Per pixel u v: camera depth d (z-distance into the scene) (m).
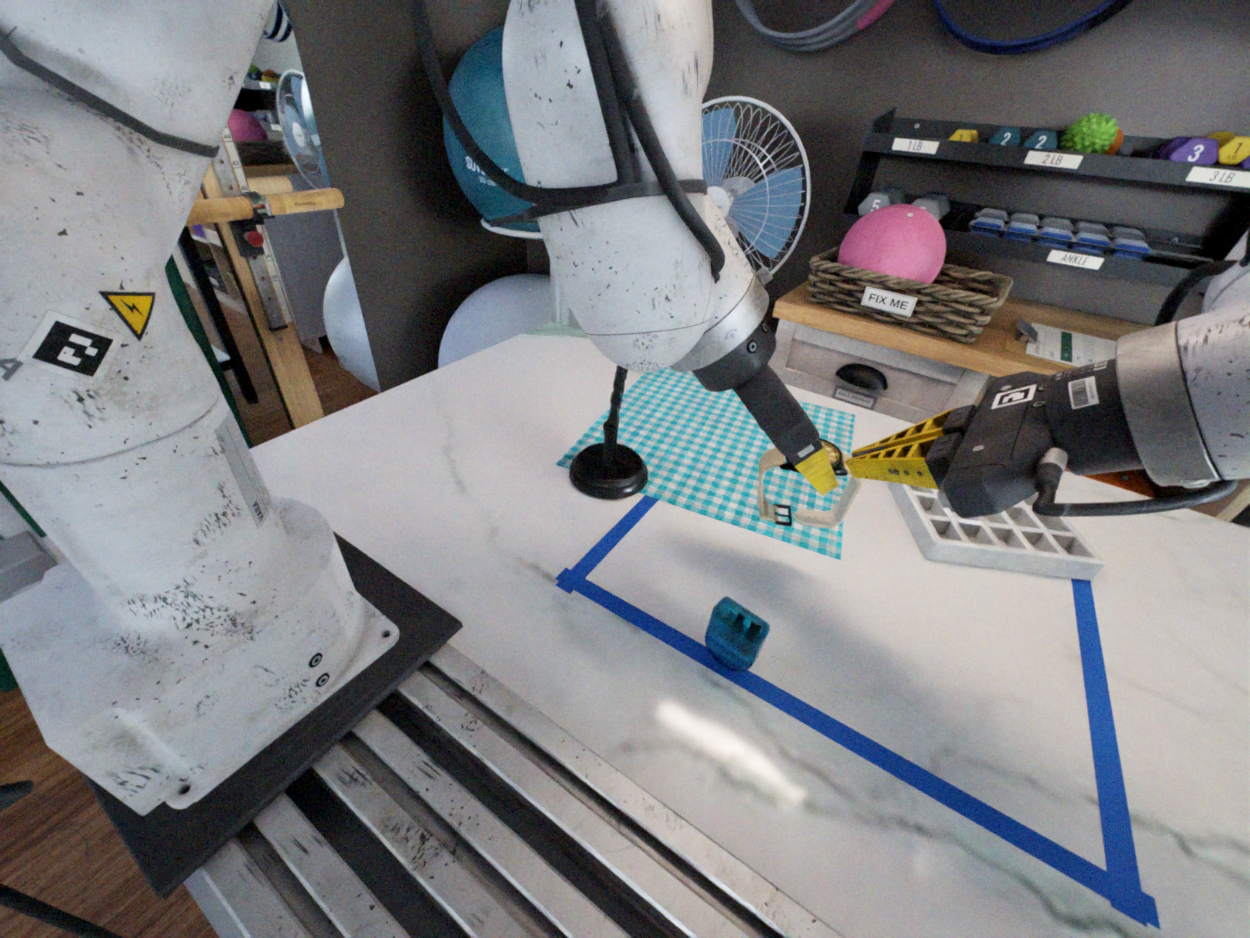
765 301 0.302
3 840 0.921
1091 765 0.331
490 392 0.691
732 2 1.230
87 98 0.207
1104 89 0.954
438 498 0.508
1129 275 0.894
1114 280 1.066
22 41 0.203
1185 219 0.970
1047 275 1.125
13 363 0.159
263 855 0.241
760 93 1.285
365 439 0.584
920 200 1.026
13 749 1.044
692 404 0.696
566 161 0.194
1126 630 0.424
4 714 1.099
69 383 0.169
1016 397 0.299
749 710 0.349
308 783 0.296
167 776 0.242
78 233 0.159
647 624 0.401
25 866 0.894
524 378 0.731
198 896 0.252
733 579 0.444
